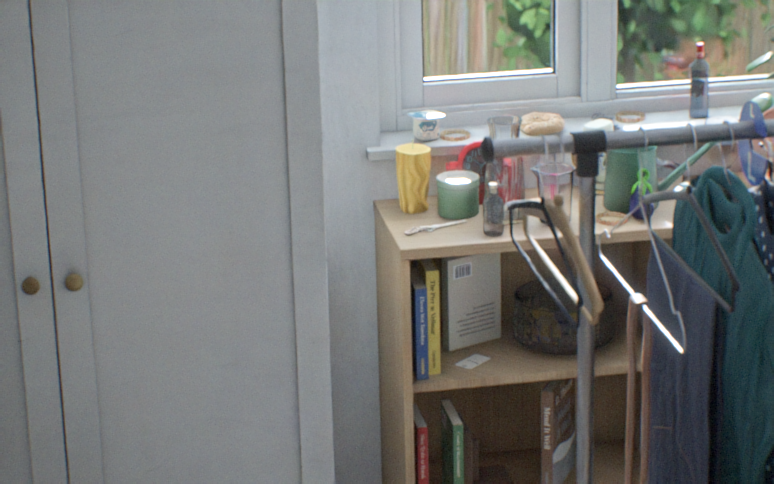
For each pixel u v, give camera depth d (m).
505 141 2.793
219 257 3.665
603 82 4.391
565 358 4.205
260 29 3.546
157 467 3.774
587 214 2.841
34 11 3.463
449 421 4.203
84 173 3.574
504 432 4.474
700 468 2.863
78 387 3.691
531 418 4.474
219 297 3.689
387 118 4.334
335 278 4.321
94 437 3.727
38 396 3.683
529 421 4.476
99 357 3.687
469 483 4.251
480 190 4.227
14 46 3.476
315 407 3.782
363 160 4.249
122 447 3.750
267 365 3.747
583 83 4.384
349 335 4.368
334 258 4.307
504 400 4.449
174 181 3.607
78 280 3.595
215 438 3.775
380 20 4.264
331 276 4.318
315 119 3.607
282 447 3.804
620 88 4.425
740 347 2.808
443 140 4.271
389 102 4.324
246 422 3.776
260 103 3.588
